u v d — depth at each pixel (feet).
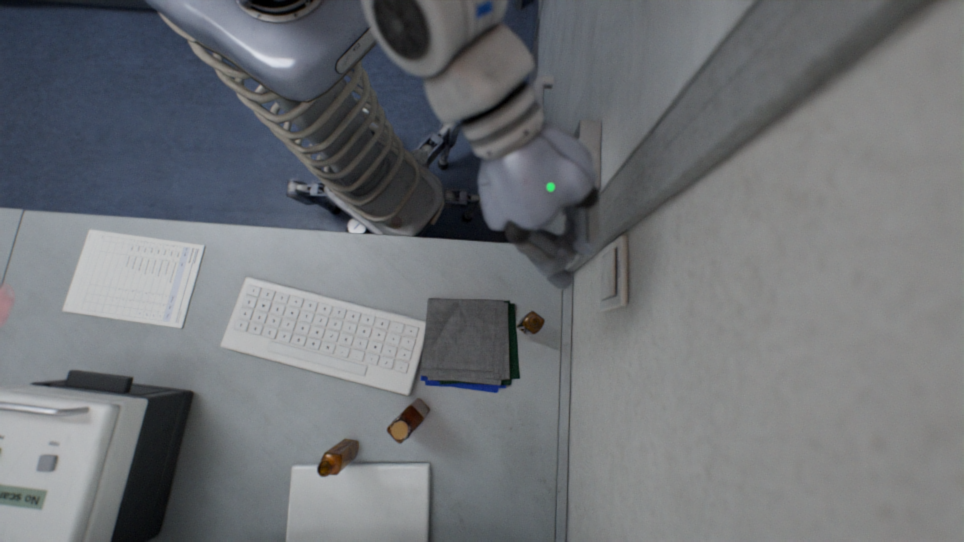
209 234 2.316
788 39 0.655
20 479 1.584
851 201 0.575
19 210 2.330
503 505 2.068
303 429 2.125
